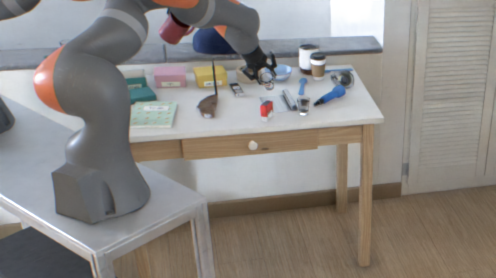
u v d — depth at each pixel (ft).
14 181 7.386
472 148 12.366
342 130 9.432
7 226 10.369
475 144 12.339
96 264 6.656
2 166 7.596
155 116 8.780
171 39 9.043
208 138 8.812
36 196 7.203
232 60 10.203
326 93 9.826
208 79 9.594
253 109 9.242
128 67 9.778
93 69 6.419
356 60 10.830
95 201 6.883
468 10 10.933
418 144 11.923
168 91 9.455
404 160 12.083
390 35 10.796
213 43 10.022
